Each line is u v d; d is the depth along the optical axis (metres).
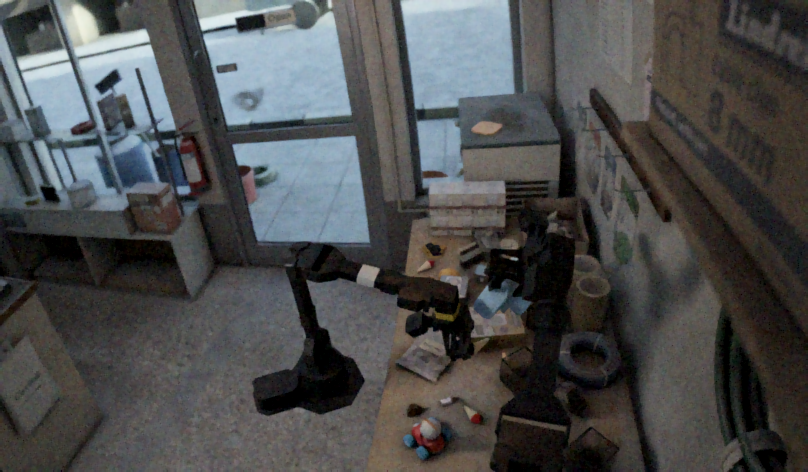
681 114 0.344
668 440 0.706
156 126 2.840
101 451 2.108
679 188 0.333
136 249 3.518
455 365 1.194
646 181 0.893
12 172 3.612
